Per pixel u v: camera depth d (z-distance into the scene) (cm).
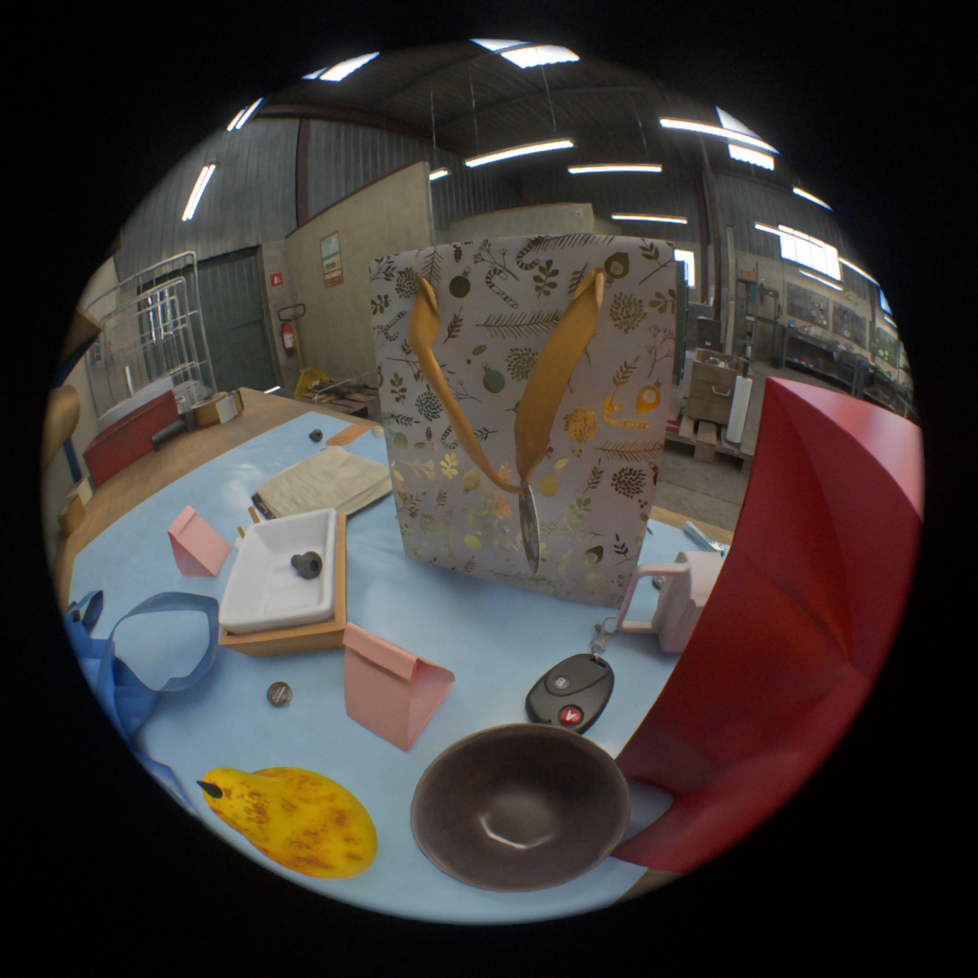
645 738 10.5
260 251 370.8
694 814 6.2
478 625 23.1
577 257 14.8
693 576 16.7
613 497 19.7
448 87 293.3
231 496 40.1
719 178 411.1
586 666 18.4
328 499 34.9
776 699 5.1
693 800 7.8
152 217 180.3
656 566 17.9
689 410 238.5
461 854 8.0
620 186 580.6
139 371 280.4
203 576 26.9
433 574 27.6
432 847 7.0
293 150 301.5
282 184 328.8
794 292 449.3
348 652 16.5
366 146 394.4
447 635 22.5
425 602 25.1
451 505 24.8
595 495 20.1
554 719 15.6
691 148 359.7
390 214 263.0
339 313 379.7
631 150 468.7
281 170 311.4
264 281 395.6
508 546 24.4
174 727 12.8
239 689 17.5
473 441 18.8
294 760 13.9
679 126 161.3
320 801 8.8
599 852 6.1
